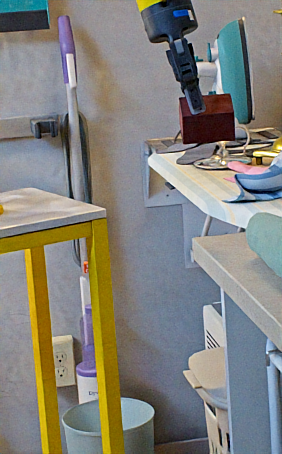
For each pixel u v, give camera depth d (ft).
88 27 9.681
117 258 10.109
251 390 6.241
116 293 10.170
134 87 9.842
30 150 9.801
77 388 10.280
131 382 10.353
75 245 9.874
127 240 10.093
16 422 10.248
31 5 9.451
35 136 9.416
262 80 10.013
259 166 8.241
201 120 5.712
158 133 9.953
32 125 9.538
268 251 5.176
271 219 5.354
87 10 9.653
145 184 10.008
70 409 9.495
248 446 6.300
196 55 9.876
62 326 10.147
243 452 6.302
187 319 10.324
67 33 9.434
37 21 9.461
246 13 9.877
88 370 9.727
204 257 5.828
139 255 10.137
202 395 7.863
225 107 5.723
